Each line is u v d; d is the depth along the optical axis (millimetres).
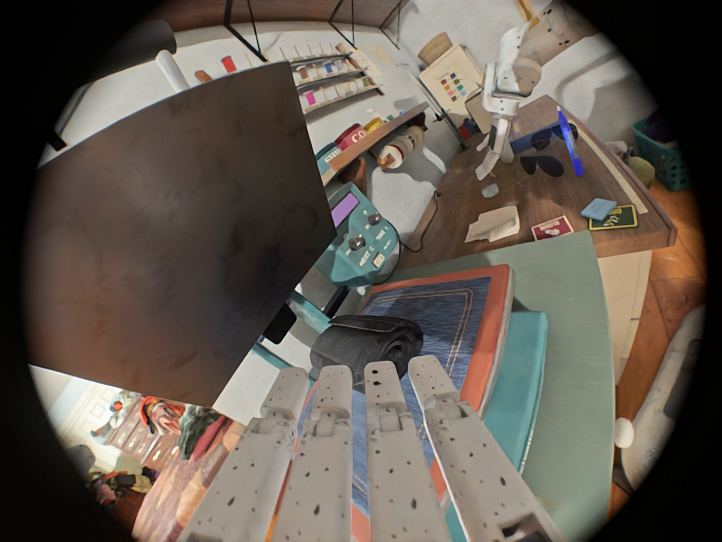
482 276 191
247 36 444
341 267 364
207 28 365
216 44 385
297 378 83
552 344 174
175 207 102
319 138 578
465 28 862
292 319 324
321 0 530
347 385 79
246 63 443
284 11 488
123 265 83
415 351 178
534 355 153
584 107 842
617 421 130
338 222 336
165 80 314
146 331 103
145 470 1906
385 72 875
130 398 1931
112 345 84
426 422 61
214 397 170
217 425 1107
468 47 950
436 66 966
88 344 71
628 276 230
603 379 118
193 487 803
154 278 102
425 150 934
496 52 894
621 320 287
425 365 84
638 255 200
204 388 157
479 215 477
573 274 198
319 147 575
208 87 86
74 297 63
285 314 305
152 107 68
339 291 410
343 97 596
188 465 1065
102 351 78
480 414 117
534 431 135
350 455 50
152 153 78
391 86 877
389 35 1027
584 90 775
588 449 96
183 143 91
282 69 120
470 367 139
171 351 123
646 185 385
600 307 153
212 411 1108
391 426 56
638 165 411
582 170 308
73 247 58
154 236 96
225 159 119
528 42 199
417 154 882
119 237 78
